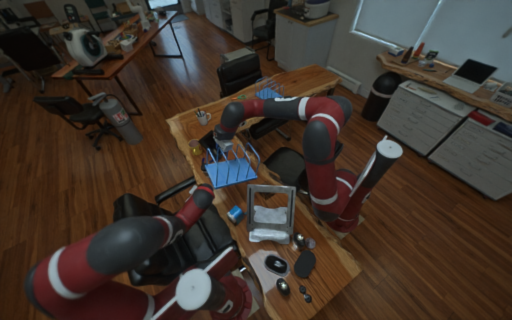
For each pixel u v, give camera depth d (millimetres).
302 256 1019
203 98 3311
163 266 983
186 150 1569
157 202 1400
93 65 2381
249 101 900
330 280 987
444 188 2107
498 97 1765
